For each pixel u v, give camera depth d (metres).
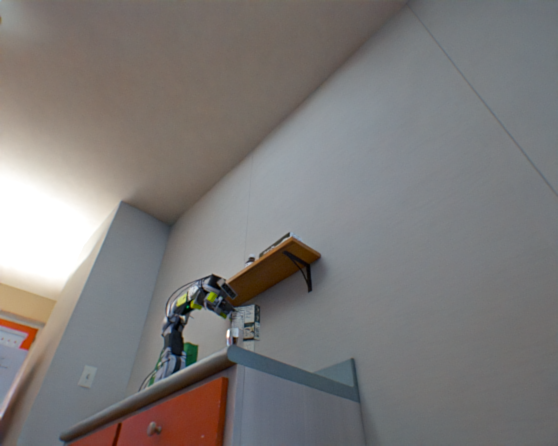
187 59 2.011
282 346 1.291
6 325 3.591
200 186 2.718
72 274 2.886
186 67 2.045
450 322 0.880
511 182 0.934
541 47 1.066
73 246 3.242
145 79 2.095
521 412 0.694
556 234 0.797
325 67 2.052
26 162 2.535
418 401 0.848
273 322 1.395
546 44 1.057
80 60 2.010
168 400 0.844
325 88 2.050
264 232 1.786
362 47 1.946
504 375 0.744
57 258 3.373
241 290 1.531
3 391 1.979
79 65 2.031
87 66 2.035
